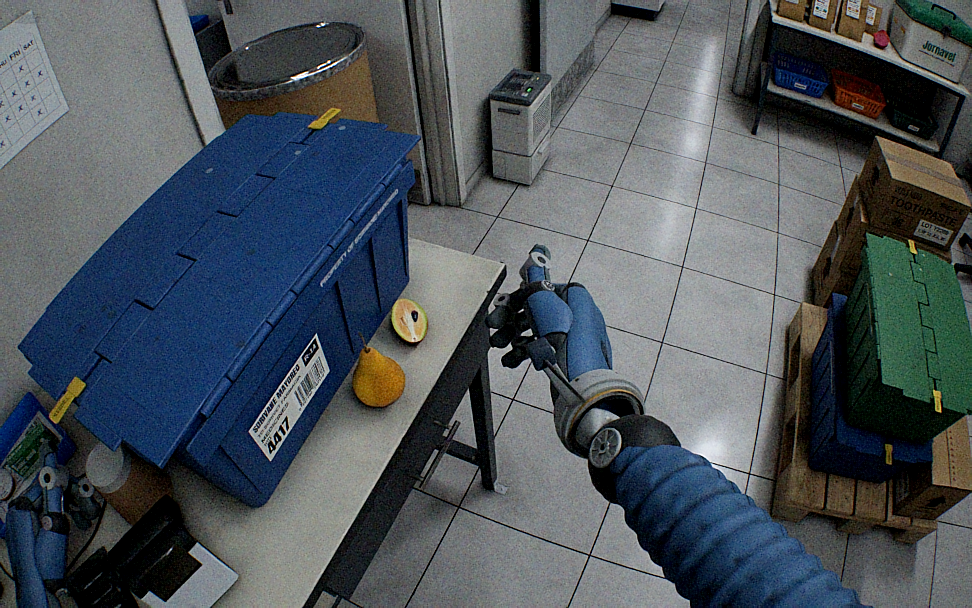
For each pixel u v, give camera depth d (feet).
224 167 2.426
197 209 2.216
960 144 8.075
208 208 2.214
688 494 1.113
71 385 1.579
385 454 2.312
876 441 3.740
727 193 8.030
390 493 2.498
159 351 1.686
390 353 2.677
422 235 7.666
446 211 7.987
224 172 2.395
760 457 5.125
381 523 2.492
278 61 5.305
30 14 1.837
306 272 1.906
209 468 1.693
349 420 2.432
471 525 4.925
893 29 7.052
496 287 2.997
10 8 1.705
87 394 1.571
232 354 1.669
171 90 3.030
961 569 3.707
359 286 2.411
